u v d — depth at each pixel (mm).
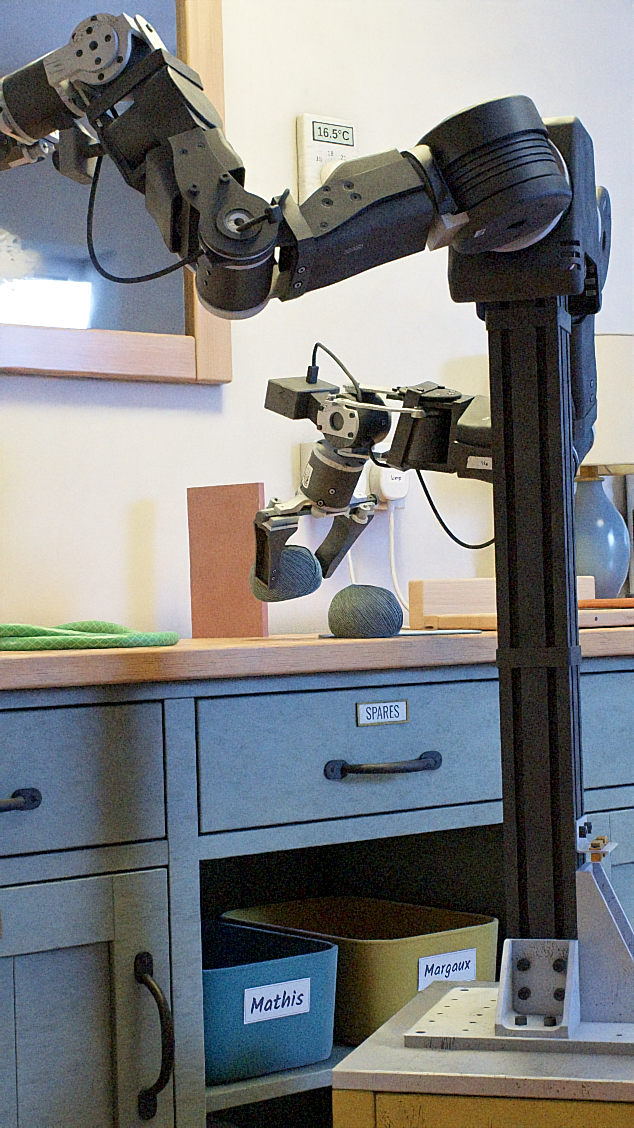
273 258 1465
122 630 1989
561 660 1640
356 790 1962
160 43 1554
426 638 1995
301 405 2034
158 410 2366
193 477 2394
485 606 2360
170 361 2348
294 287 1479
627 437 2523
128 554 2333
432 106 2655
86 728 1772
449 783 2038
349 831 1957
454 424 1951
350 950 2053
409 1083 1519
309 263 1461
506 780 1654
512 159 1491
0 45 2236
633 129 2898
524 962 1636
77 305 2287
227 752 1867
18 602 2239
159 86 1496
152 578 2352
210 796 1853
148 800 1810
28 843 1732
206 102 1534
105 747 1784
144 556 2346
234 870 2371
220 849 1860
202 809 1847
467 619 2238
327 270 1481
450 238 1524
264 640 2056
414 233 1498
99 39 1530
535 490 1650
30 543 2252
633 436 2527
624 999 1624
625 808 2212
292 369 2493
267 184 2478
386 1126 1525
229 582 2276
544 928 1644
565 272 1600
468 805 2057
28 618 2247
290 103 2505
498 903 2199
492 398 1661
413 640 1983
